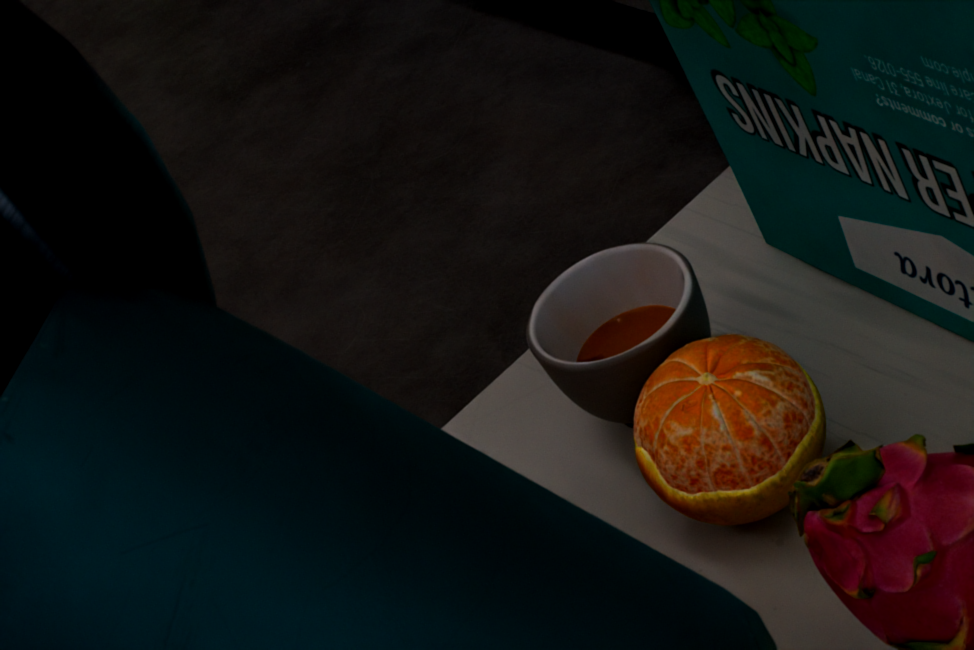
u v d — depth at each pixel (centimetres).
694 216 108.7
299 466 23.8
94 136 25.2
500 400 104.7
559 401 102.8
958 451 78.4
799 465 88.4
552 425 101.8
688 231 108.0
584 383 95.3
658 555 26.8
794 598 87.9
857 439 92.9
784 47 89.5
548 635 23.9
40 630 21.7
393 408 26.2
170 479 22.8
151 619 22.1
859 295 99.4
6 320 23.5
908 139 86.4
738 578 90.0
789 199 99.2
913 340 95.8
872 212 93.2
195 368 24.1
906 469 77.5
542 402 103.3
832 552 77.2
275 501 23.3
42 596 21.8
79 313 23.7
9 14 24.9
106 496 22.4
